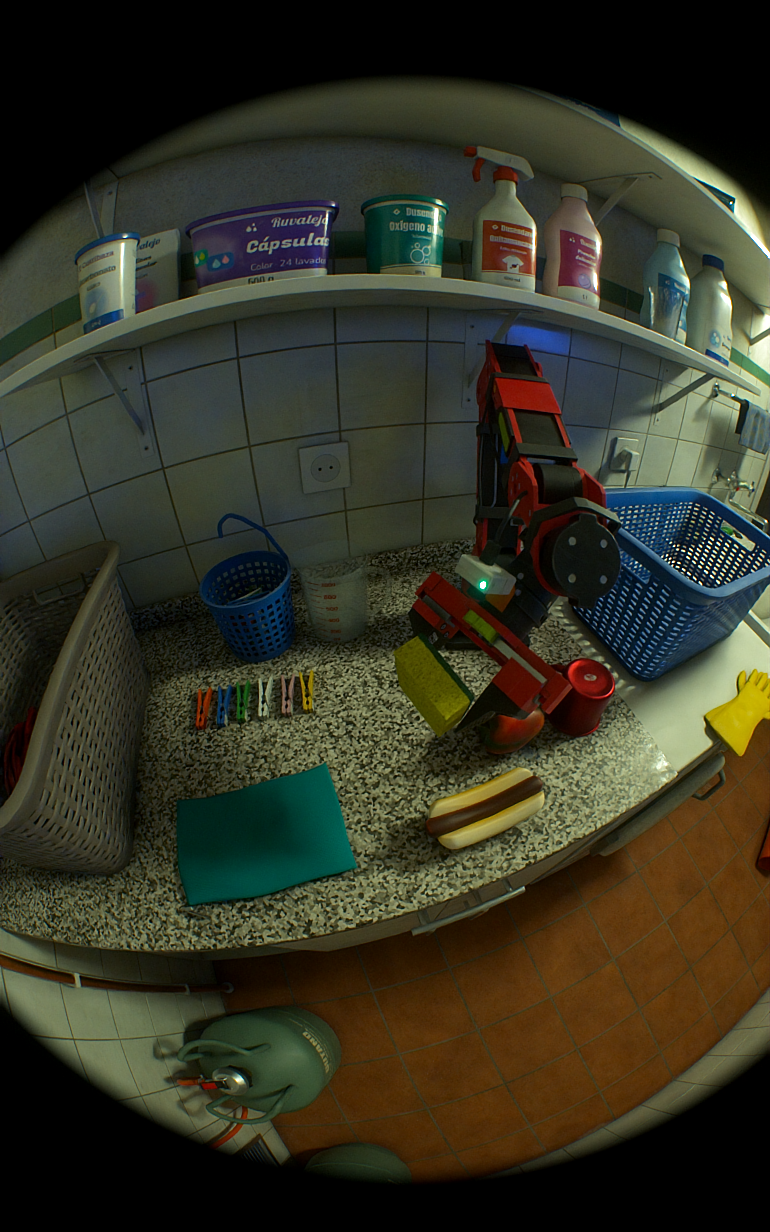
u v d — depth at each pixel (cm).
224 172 20.2
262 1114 37.0
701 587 45.0
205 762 47.1
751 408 69.3
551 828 41.5
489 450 49.7
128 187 14.3
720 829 111.1
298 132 17.2
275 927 32.1
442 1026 72.1
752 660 67.9
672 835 114.0
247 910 33.2
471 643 63.0
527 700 31.4
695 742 54.0
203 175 19.2
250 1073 33.4
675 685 63.7
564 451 34.6
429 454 66.1
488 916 100.7
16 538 43.4
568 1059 56.7
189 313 23.5
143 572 60.3
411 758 49.3
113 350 29.1
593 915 96.6
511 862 38.6
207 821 40.5
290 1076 36.3
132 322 21.3
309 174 25.3
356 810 43.7
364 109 13.2
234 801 42.9
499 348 42.2
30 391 30.3
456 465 69.2
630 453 74.9
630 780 45.4
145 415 43.7
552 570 28.1
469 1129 38.4
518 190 32.6
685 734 55.4
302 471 59.8
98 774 32.9
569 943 90.4
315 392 52.3
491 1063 60.1
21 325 21.6
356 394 54.7
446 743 51.0
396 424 60.4
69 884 29.3
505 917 100.0
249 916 32.7
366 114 14.6
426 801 44.8
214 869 34.8
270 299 27.0
